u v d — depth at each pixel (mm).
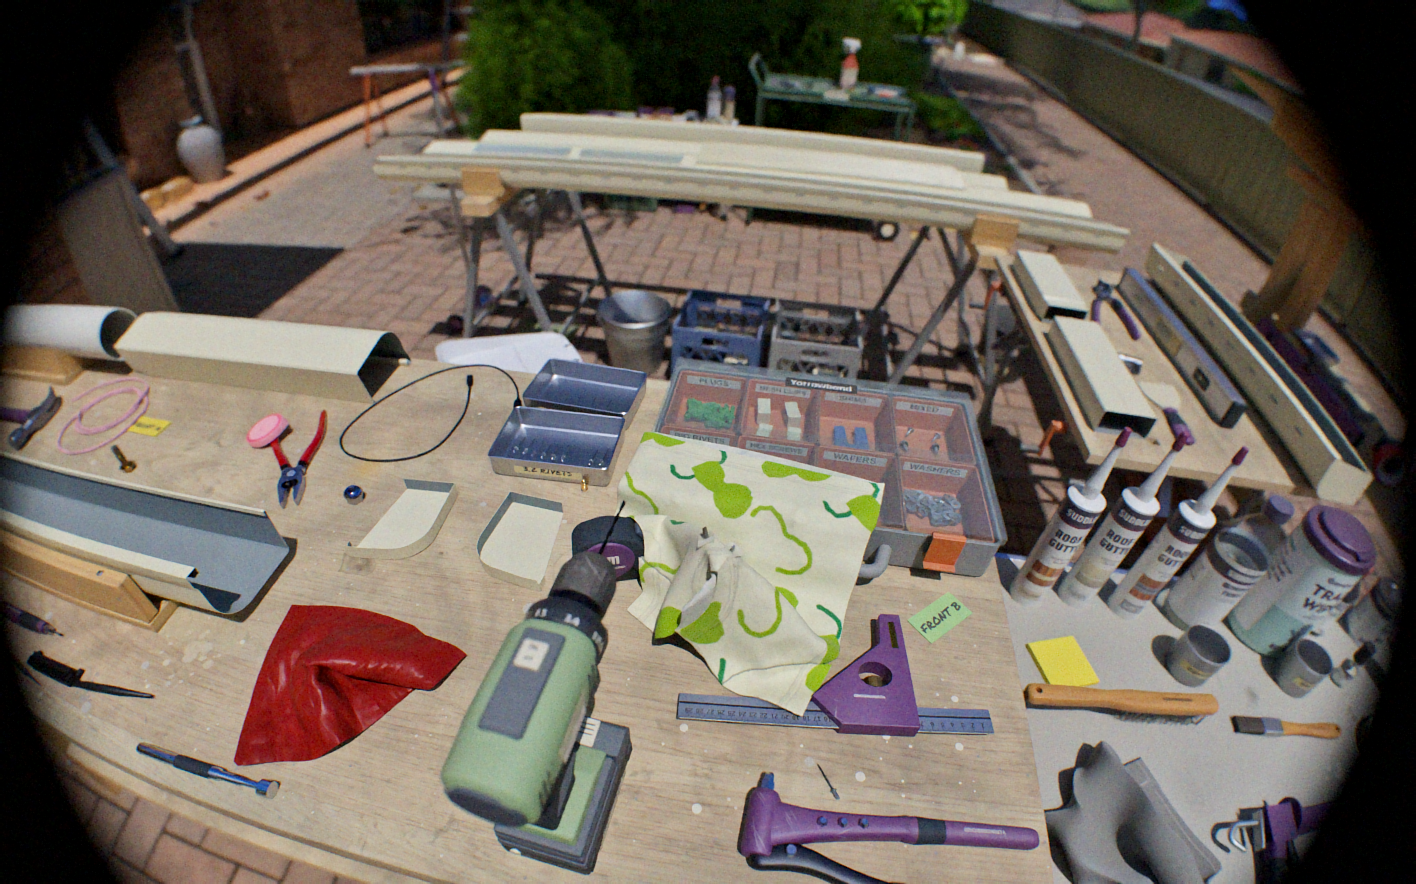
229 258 3320
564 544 729
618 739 510
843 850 496
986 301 1601
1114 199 4746
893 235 3648
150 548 669
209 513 663
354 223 3685
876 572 672
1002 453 2263
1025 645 855
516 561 706
